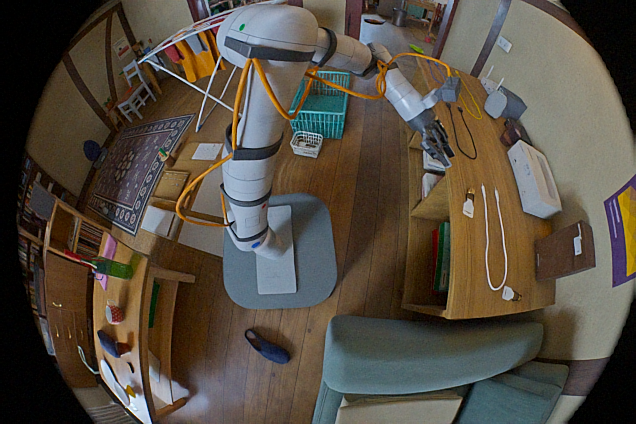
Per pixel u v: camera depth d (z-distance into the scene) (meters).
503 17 0.388
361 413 0.371
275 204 0.819
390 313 0.933
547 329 0.324
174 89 1.812
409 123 0.413
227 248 0.749
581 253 0.198
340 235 1.086
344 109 1.103
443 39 1.340
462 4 0.751
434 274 0.756
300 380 0.797
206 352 0.821
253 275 0.713
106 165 1.381
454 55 1.245
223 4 1.955
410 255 0.823
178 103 1.640
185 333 0.850
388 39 2.192
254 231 0.408
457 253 0.428
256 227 0.402
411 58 1.926
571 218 0.333
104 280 0.499
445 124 0.590
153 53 0.545
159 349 0.667
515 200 0.485
